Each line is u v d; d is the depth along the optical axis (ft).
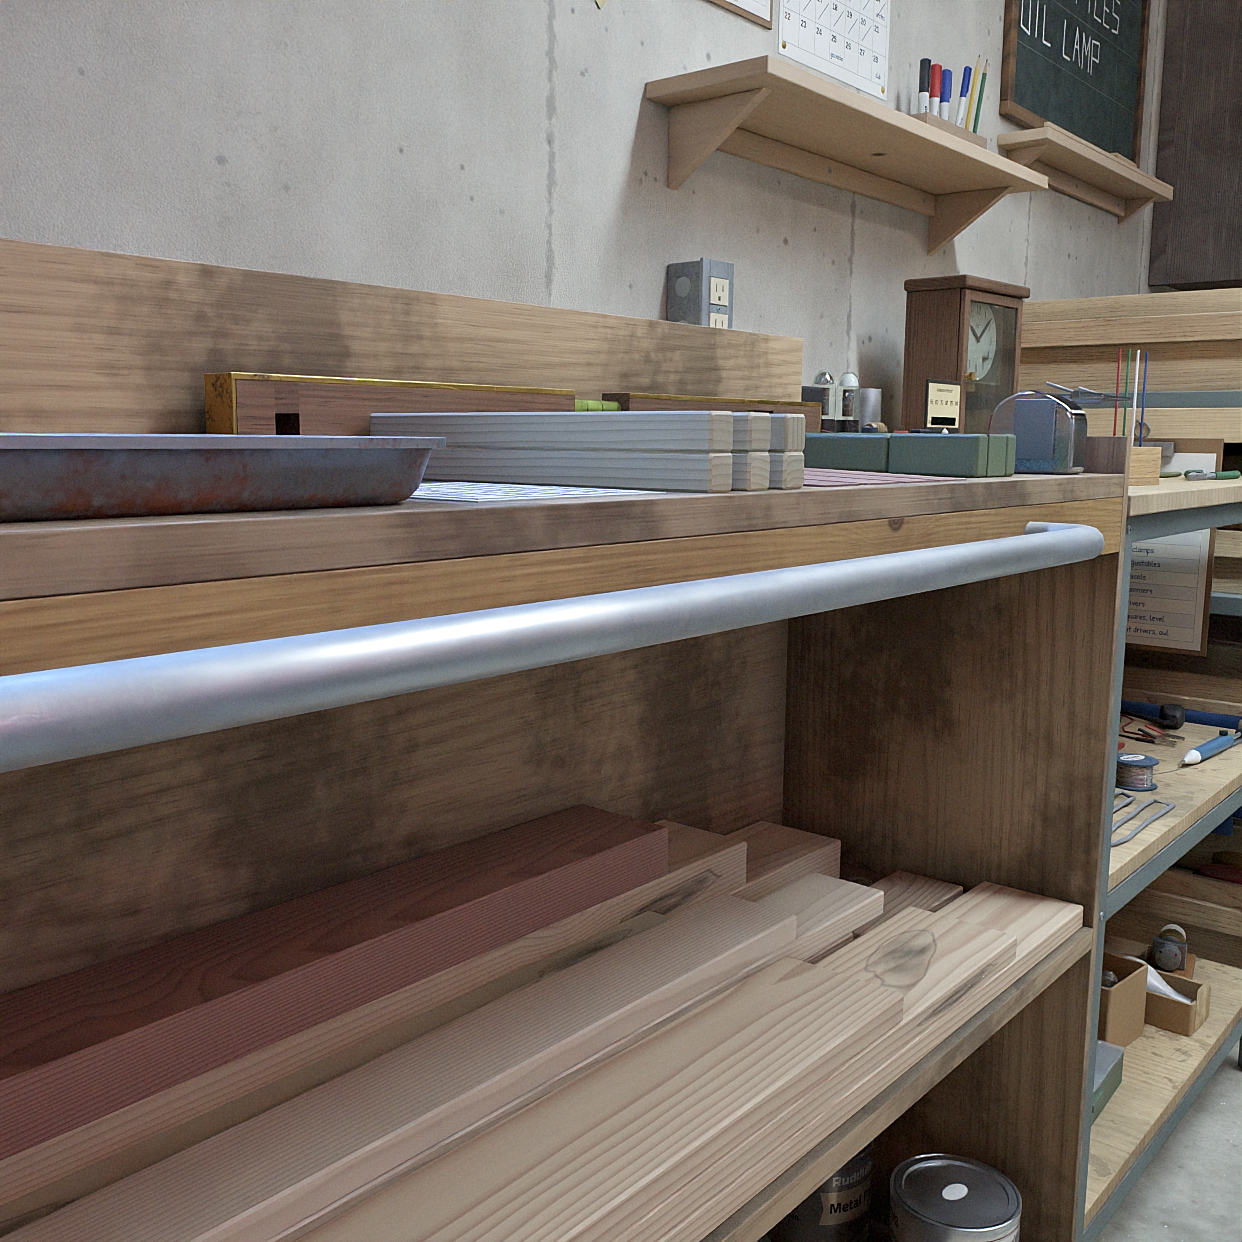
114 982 2.142
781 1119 2.205
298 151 3.333
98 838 2.205
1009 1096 3.587
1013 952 2.997
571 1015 2.303
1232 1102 5.554
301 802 2.537
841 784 3.848
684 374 3.374
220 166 3.162
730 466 1.892
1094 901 3.363
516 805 3.034
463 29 3.728
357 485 1.407
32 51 2.780
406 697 2.726
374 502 1.446
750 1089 2.166
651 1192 1.914
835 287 5.510
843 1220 3.605
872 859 3.804
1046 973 3.121
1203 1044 5.078
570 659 1.351
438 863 2.752
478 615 1.251
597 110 4.214
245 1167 1.817
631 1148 1.983
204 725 1.005
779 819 3.997
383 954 2.355
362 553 1.328
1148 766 4.675
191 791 2.339
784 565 1.979
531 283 4.057
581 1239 1.789
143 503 1.216
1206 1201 4.828
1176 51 8.415
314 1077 2.192
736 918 2.775
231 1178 1.789
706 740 3.633
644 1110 2.095
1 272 1.980
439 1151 1.991
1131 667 6.390
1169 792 4.682
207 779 2.363
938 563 2.002
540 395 2.750
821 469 2.766
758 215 5.001
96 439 1.140
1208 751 5.135
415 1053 2.156
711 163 4.729
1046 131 6.442
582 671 3.173
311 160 3.367
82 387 2.100
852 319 5.652
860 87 5.493
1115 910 3.860
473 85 3.780
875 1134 2.451
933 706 3.615
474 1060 2.134
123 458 1.181
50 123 2.827
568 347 3.010
